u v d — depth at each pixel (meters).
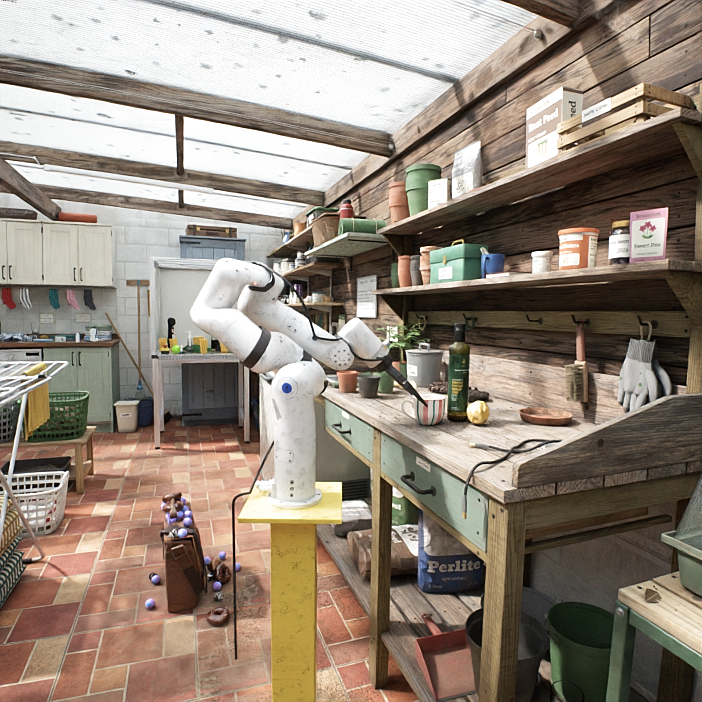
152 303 4.019
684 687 1.091
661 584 0.749
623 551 1.320
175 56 2.017
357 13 1.652
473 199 1.711
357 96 2.281
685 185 1.140
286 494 1.040
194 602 1.892
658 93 1.044
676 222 1.166
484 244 1.939
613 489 0.962
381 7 1.610
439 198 2.018
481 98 1.927
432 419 1.329
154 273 4.415
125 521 2.680
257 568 2.216
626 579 1.309
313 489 1.069
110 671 1.533
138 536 2.503
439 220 2.106
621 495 0.971
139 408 4.879
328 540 2.097
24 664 1.542
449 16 1.629
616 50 1.315
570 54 1.478
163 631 1.749
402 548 1.822
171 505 1.981
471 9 1.581
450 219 2.080
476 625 1.176
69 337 4.655
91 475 3.420
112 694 1.436
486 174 1.920
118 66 2.126
